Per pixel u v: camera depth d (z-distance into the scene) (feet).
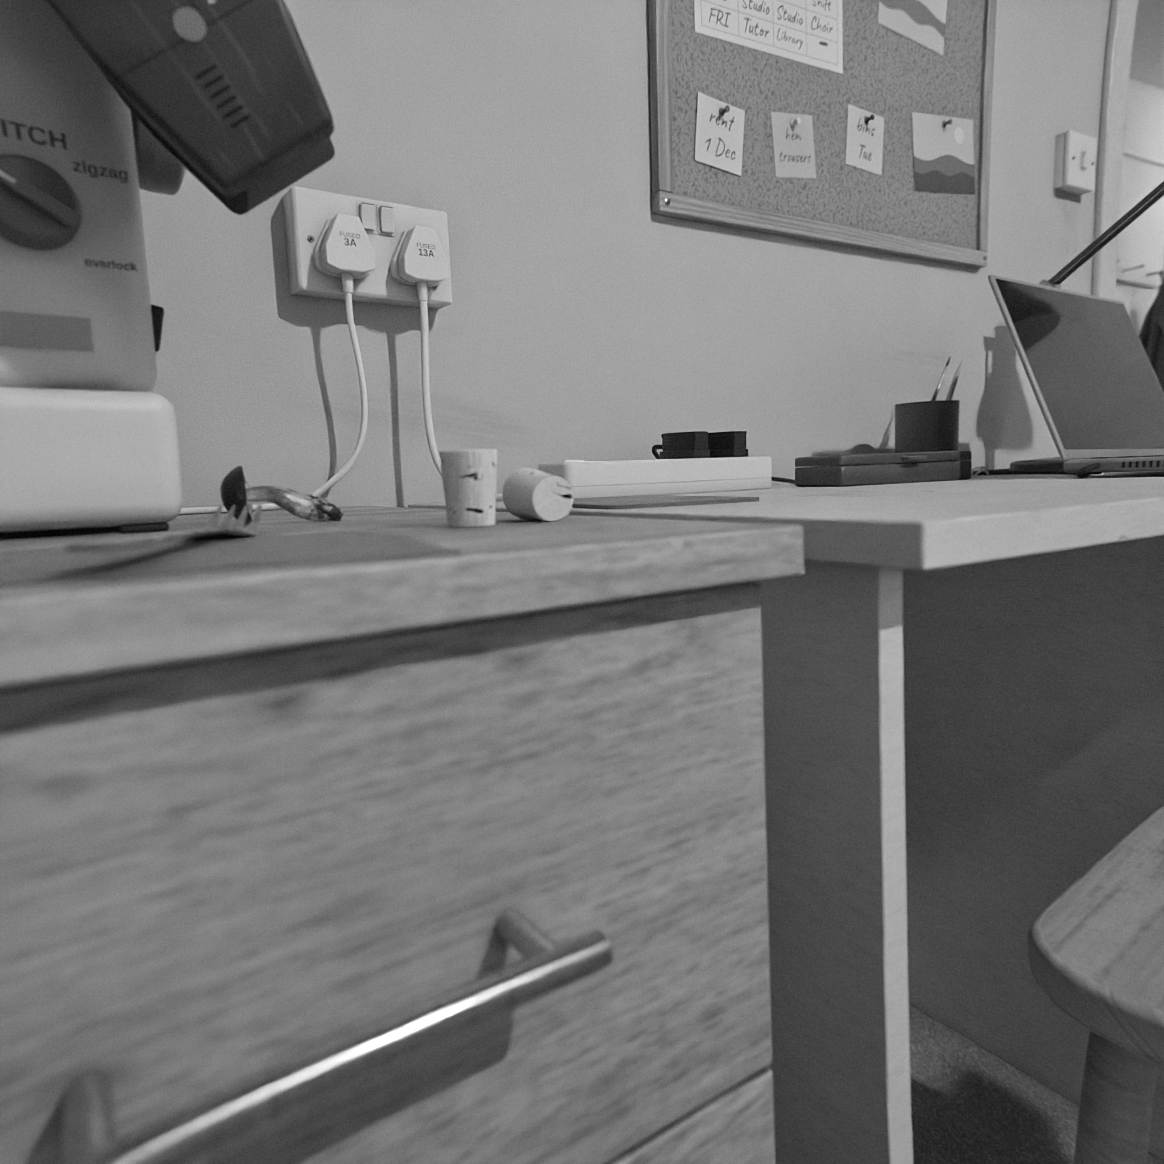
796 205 3.752
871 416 4.170
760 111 3.600
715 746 1.226
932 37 4.191
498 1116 1.052
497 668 1.015
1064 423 3.126
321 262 2.508
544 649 1.052
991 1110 3.470
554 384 3.139
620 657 1.120
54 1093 0.792
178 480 1.572
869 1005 1.426
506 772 1.031
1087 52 5.012
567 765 1.081
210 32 1.245
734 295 3.619
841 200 3.911
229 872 0.858
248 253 2.528
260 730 0.867
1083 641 3.310
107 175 1.531
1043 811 3.492
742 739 1.256
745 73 3.540
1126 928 1.926
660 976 1.189
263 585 0.812
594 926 1.119
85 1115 0.753
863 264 4.068
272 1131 0.900
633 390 3.347
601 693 1.105
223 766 0.849
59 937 0.782
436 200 2.845
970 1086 3.590
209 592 0.787
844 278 3.999
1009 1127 3.393
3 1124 0.775
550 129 3.074
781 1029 1.598
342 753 0.915
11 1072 0.773
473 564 0.935
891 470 3.188
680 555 1.105
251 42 1.260
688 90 3.379
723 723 1.233
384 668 0.936
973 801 3.738
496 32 2.937
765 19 3.582
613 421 3.300
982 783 3.696
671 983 1.201
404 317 2.802
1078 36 4.948
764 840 1.293
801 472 3.240
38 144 1.478
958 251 4.387
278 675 0.873
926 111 4.209
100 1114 0.753
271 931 0.885
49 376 1.502
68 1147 0.734
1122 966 1.789
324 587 0.845
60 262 1.500
